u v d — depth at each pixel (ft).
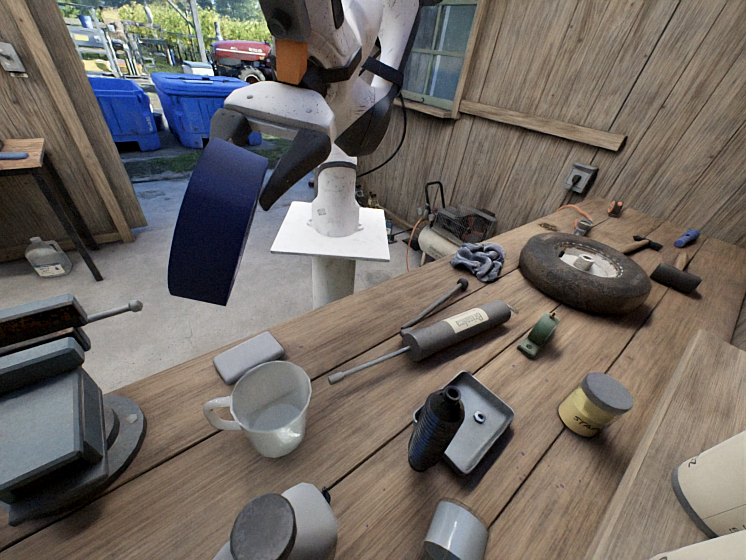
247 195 0.597
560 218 4.160
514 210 6.666
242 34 45.912
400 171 9.115
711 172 4.224
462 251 2.910
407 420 1.591
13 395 1.108
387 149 9.263
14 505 1.019
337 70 0.978
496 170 6.705
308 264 7.608
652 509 0.741
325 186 2.710
